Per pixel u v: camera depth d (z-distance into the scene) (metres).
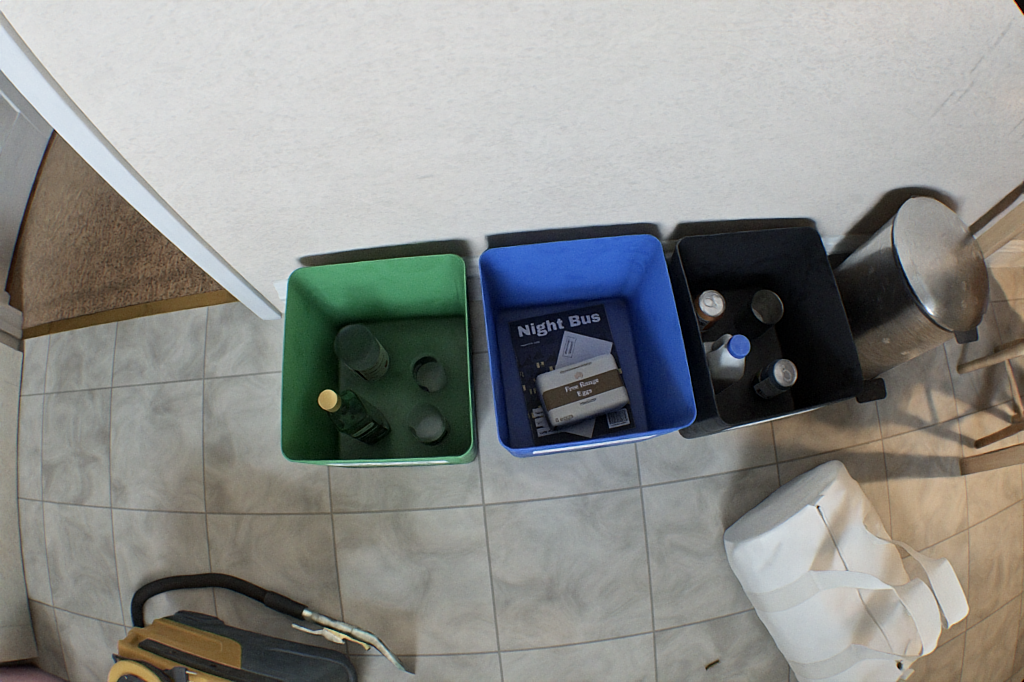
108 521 1.047
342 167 0.711
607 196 0.858
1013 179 0.739
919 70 0.511
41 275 1.247
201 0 0.385
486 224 0.915
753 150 0.737
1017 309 1.151
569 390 1.045
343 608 1.005
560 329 1.151
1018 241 1.035
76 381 1.149
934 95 0.554
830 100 0.607
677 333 0.885
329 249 0.934
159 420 1.119
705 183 0.830
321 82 0.544
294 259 0.950
